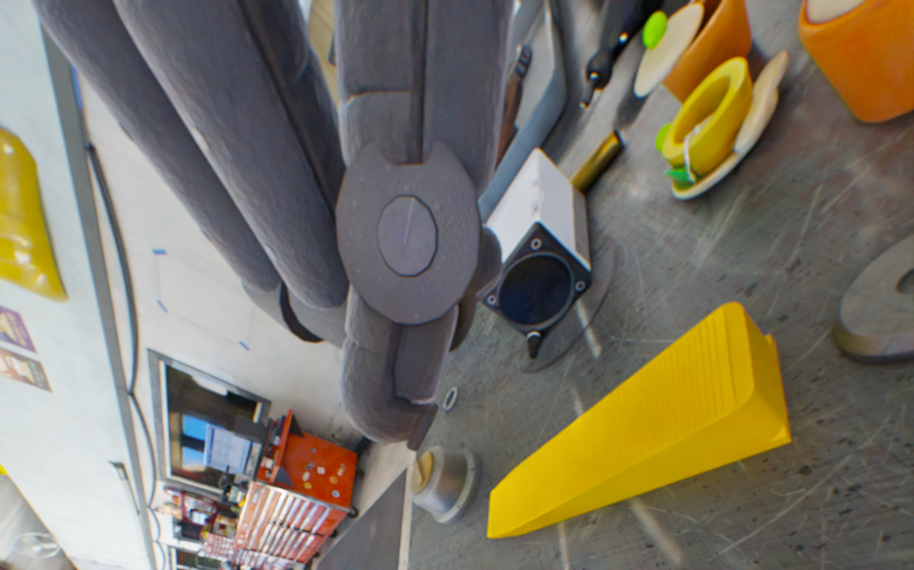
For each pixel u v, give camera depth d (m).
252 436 3.618
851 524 0.177
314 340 0.089
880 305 0.174
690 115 0.277
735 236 0.259
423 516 0.585
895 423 0.172
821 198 0.220
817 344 0.205
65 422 4.236
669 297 0.294
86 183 2.287
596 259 0.379
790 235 0.229
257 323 3.094
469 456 0.477
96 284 2.830
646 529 0.264
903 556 0.161
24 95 1.978
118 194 2.350
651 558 0.256
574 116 0.483
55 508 6.077
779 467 0.206
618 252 0.354
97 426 4.279
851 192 0.208
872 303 0.177
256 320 3.071
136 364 3.463
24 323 3.154
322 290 0.063
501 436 0.450
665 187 0.324
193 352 3.363
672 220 0.309
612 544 0.284
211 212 0.064
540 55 0.617
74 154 2.169
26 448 4.687
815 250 0.216
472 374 0.557
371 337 0.055
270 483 3.471
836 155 0.219
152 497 5.610
